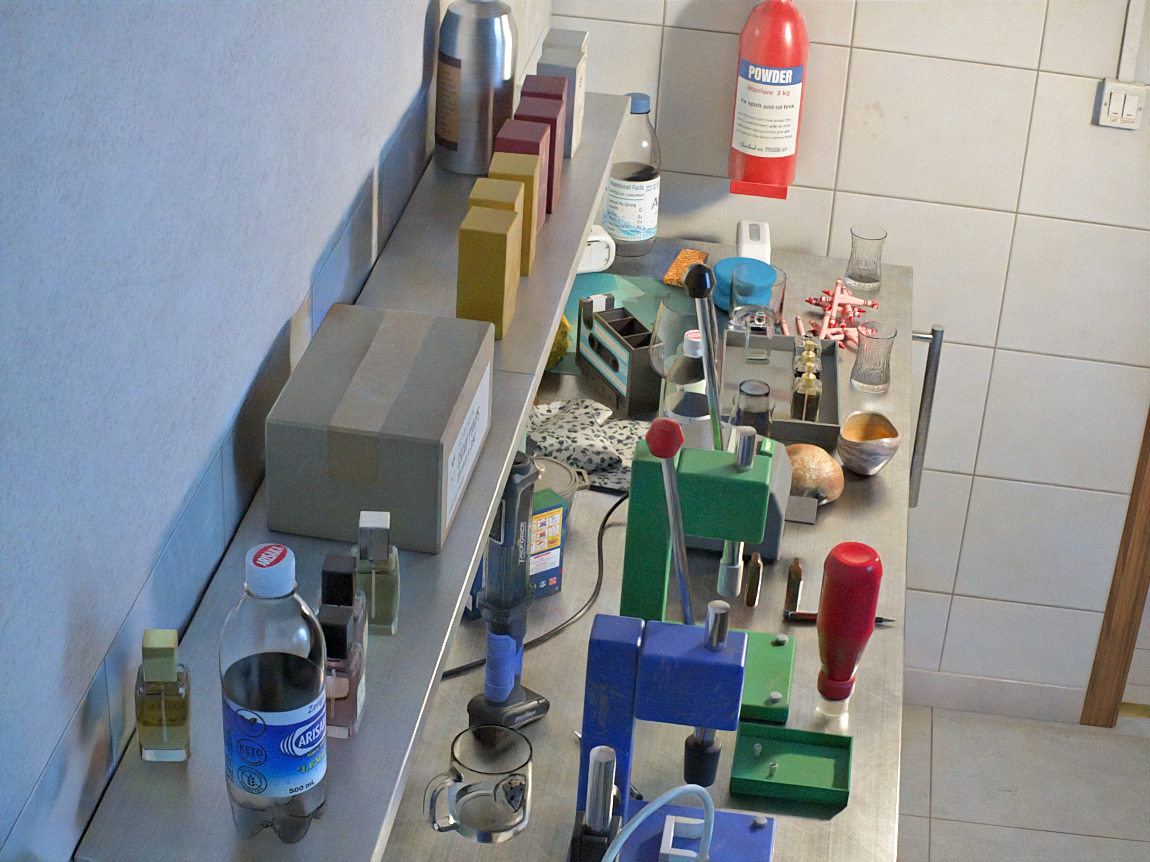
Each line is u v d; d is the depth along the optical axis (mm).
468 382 1850
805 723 2468
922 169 3489
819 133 3484
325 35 1929
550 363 3155
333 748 1587
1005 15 3338
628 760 2157
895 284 3471
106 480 1459
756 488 2365
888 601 2691
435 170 2504
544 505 2593
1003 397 3674
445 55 2435
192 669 1658
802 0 3375
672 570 2724
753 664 2527
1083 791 3811
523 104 2386
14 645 1308
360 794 1544
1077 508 3761
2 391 1237
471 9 2411
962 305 3600
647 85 3485
